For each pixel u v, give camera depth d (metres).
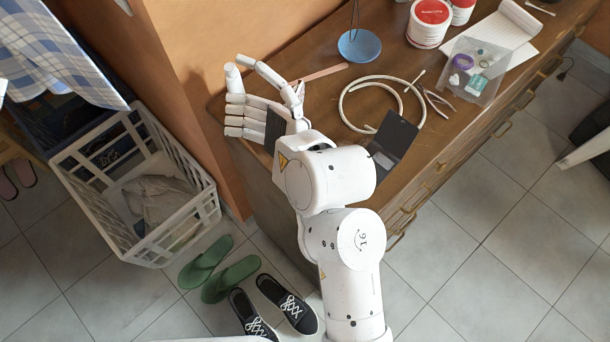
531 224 1.739
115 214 1.697
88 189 1.657
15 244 1.724
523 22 1.017
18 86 0.870
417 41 1.002
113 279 1.659
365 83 0.970
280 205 1.115
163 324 1.586
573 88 2.026
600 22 1.944
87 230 1.746
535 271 1.658
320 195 0.511
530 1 1.083
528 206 1.773
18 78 0.853
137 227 1.727
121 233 1.576
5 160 1.661
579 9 1.070
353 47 1.020
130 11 0.785
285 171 0.563
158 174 1.848
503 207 1.772
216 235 1.732
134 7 0.757
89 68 0.735
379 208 0.847
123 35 1.024
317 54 1.016
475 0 0.990
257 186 1.188
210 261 1.671
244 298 1.598
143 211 1.658
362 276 0.534
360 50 1.015
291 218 1.116
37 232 1.745
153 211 1.639
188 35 0.807
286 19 0.992
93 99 0.834
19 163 1.866
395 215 1.225
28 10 0.644
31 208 1.790
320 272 0.568
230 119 0.713
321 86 0.976
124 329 1.580
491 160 1.866
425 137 0.916
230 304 1.615
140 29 0.837
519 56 1.007
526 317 1.585
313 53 1.018
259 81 0.984
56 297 1.632
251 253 1.698
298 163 0.532
